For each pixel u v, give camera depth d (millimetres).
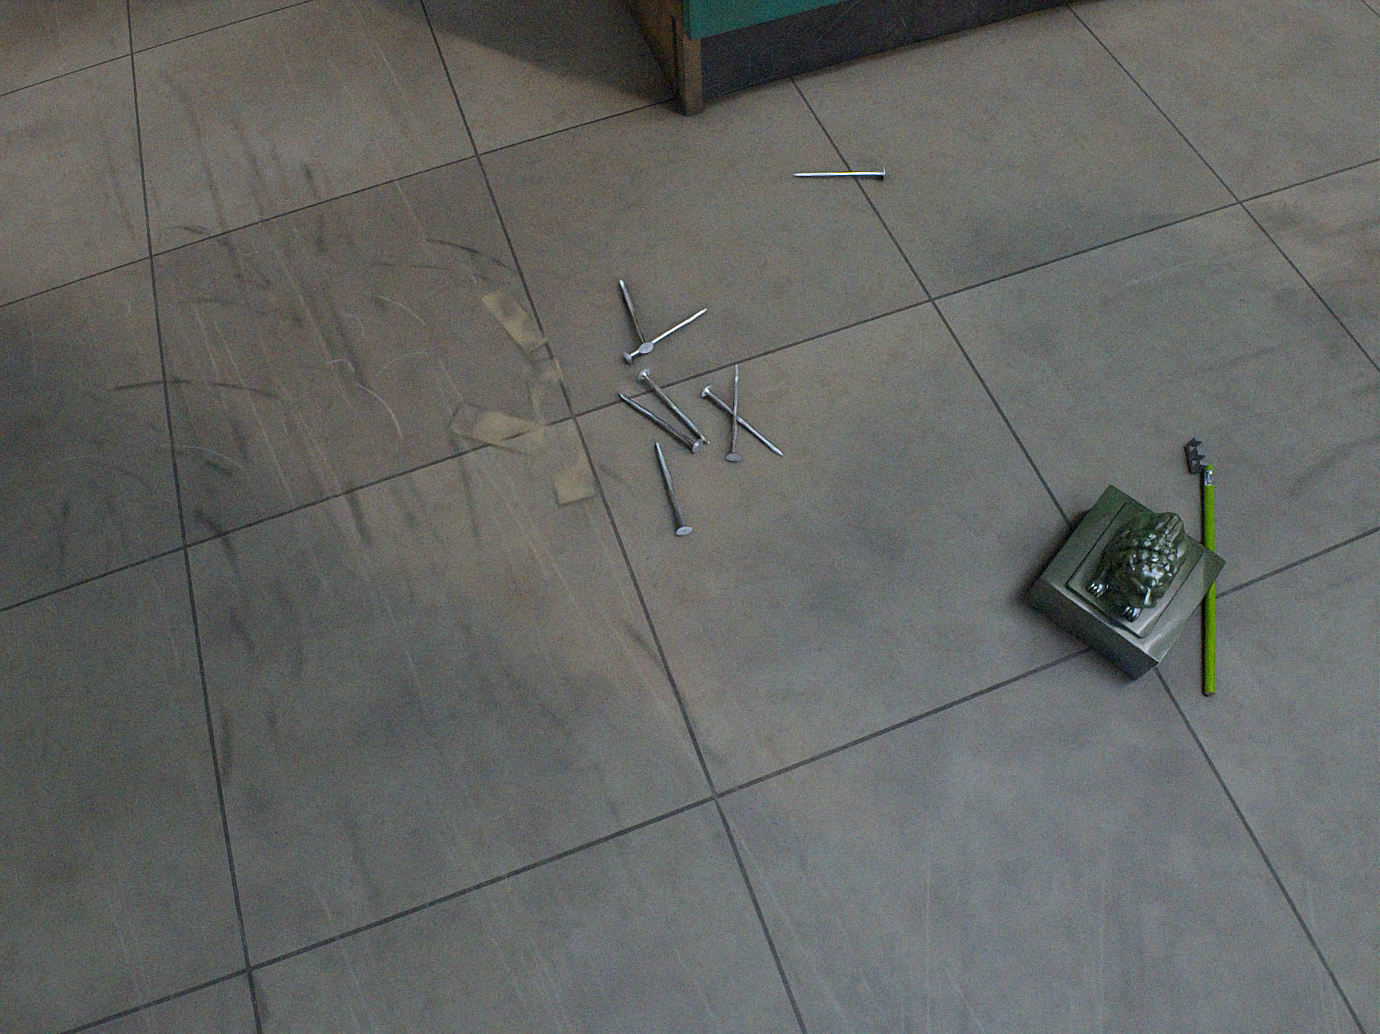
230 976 607
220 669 703
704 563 728
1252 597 699
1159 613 648
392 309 849
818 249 862
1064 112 933
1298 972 584
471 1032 589
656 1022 588
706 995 594
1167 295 827
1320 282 829
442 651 704
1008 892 615
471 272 865
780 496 751
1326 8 1000
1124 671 676
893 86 957
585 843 639
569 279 857
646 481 761
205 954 613
